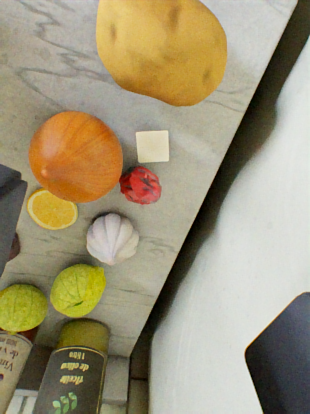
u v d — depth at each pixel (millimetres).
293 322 65
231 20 176
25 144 218
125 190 217
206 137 220
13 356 298
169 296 370
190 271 313
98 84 195
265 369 67
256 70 193
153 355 376
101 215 261
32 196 242
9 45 180
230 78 195
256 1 171
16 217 52
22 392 339
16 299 279
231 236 234
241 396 168
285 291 153
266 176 203
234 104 206
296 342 62
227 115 210
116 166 187
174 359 295
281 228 170
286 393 59
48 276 306
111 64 155
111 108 205
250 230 206
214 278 247
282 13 175
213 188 306
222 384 192
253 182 220
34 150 171
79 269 269
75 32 177
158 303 418
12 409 332
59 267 299
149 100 202
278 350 66
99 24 144
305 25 201
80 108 204
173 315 334
